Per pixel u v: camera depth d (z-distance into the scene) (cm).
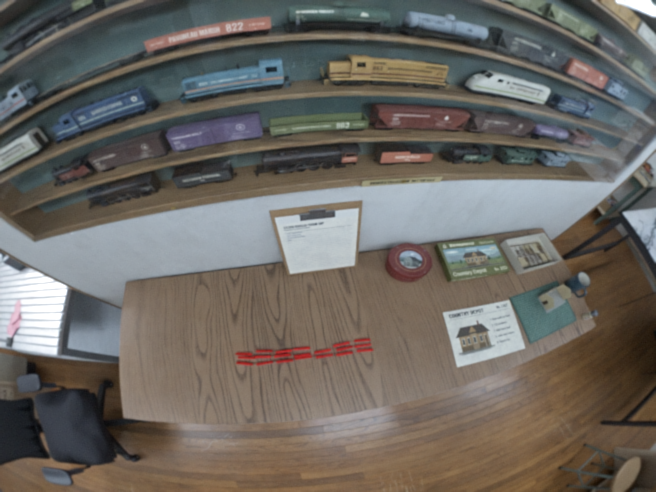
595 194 79.3
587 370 120.0
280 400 62.7
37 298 78.2
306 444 107.3
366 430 112.5
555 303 78.1
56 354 64.3
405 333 74.8
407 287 83.7
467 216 81.5
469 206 75.4
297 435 110.4
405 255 83.8
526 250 91.7
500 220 88.5
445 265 85.4
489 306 79.1
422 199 68.3
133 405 56.8
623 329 134.2
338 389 65.0
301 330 75.2
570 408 105.5
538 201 78.5
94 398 83.7
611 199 186.1
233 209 59.5
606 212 183.0
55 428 57.9
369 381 66.4
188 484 83.7
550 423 102.0
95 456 57.0
